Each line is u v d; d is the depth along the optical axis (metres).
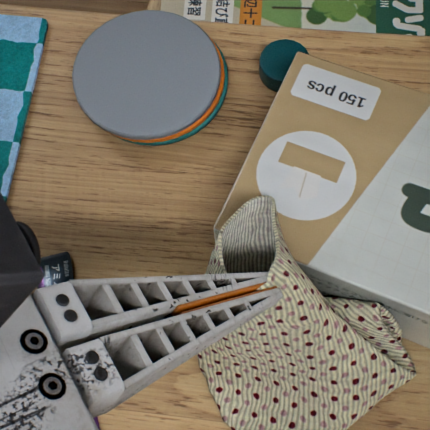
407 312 0.382
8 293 0.158
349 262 0.384
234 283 0.305
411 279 0.379
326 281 0.392
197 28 0.486
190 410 0.410
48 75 0.496
